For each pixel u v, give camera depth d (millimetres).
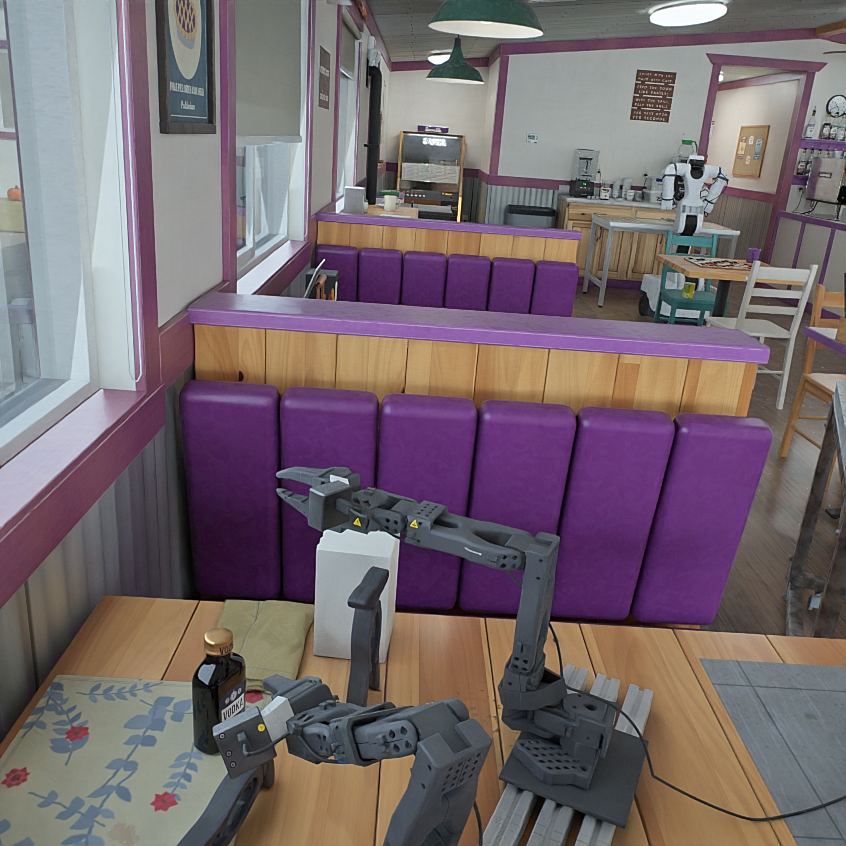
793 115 8686
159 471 1483
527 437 1508
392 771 895
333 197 4151
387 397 1515
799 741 989
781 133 9392
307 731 683
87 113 1192
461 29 2510
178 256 1530
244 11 2023
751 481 1551
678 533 1612
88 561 1176
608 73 8447
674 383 1640
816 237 8047
